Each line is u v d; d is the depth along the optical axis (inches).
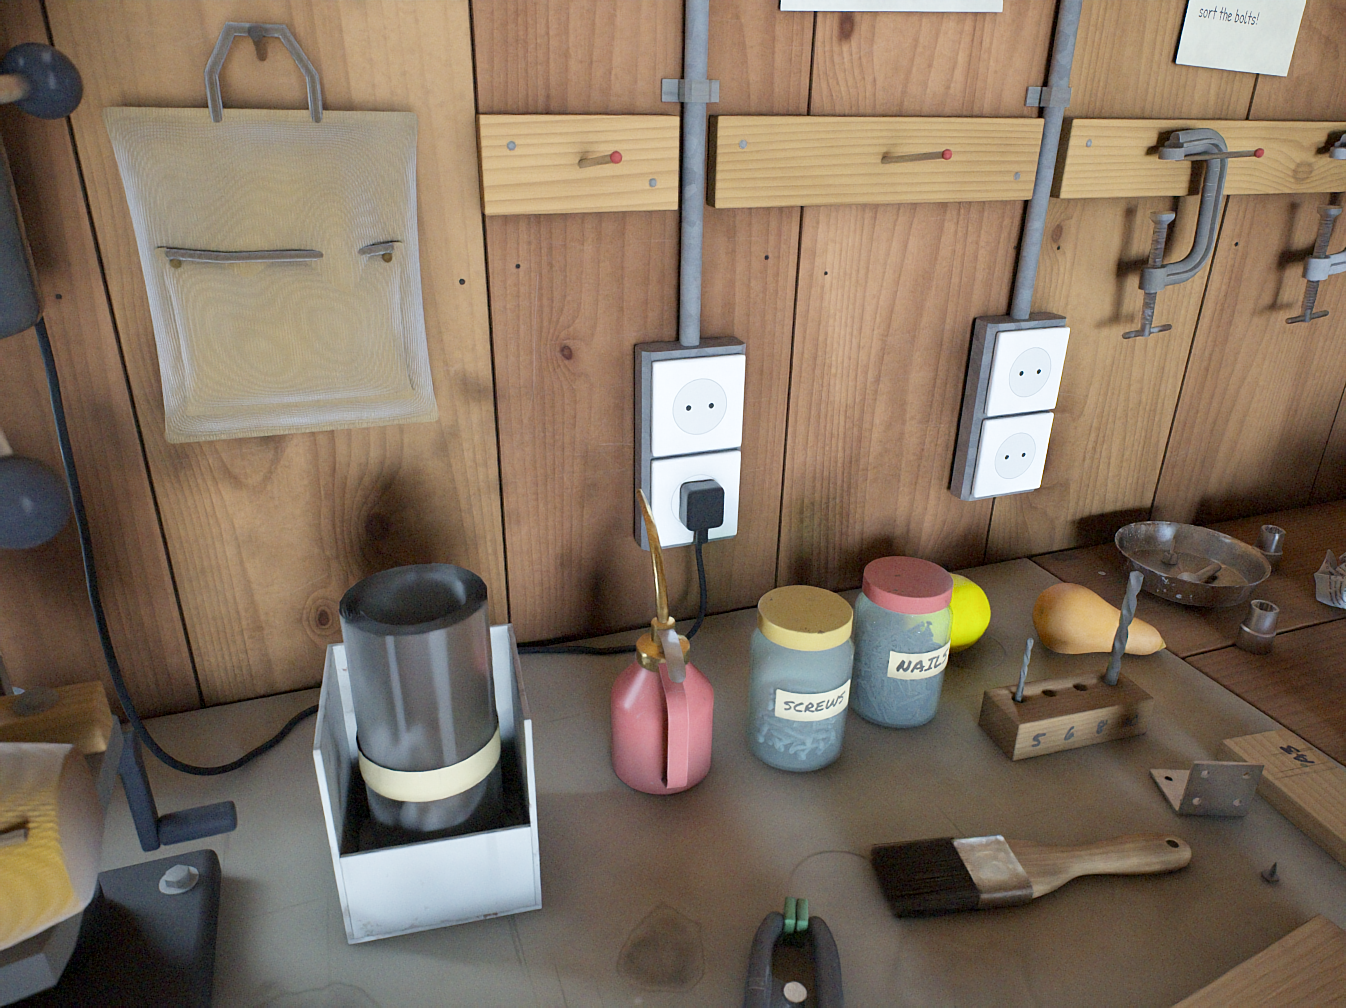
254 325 23.58
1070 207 35.54
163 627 29.62
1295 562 41.79
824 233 32.35
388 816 22.39
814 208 31.85
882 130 30.66
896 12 30.15
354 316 24.28
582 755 29.09
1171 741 30.12
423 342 26.89
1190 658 34.57
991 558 41.43
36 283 20.63
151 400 26.88
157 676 30.18
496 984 21.64
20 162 23.62
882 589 28.99
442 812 22.22
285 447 28.74
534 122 26.79
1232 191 36.93
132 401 26.86
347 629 20.59
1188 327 40.16
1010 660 34.29
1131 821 26.79
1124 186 34.98
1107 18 32.92
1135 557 40.98
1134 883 24.68
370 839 25.51
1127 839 25.35
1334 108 38.20
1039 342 35.57
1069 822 26.72
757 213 31.19
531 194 27.55
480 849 22.37
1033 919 23.57
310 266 23.75
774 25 28.94
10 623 27.93
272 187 23.07
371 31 25.20
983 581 39.75
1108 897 24.24
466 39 26.09
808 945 22.77
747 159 29.45
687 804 27.19
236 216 22.94
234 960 22.09
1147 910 23.87
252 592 30.17
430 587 22.83
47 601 28.06
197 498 28.41
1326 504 47.79
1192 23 34.01
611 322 30.89
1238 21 34.75
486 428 30.79
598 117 27.36
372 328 24.68
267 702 31.28
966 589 33.57
